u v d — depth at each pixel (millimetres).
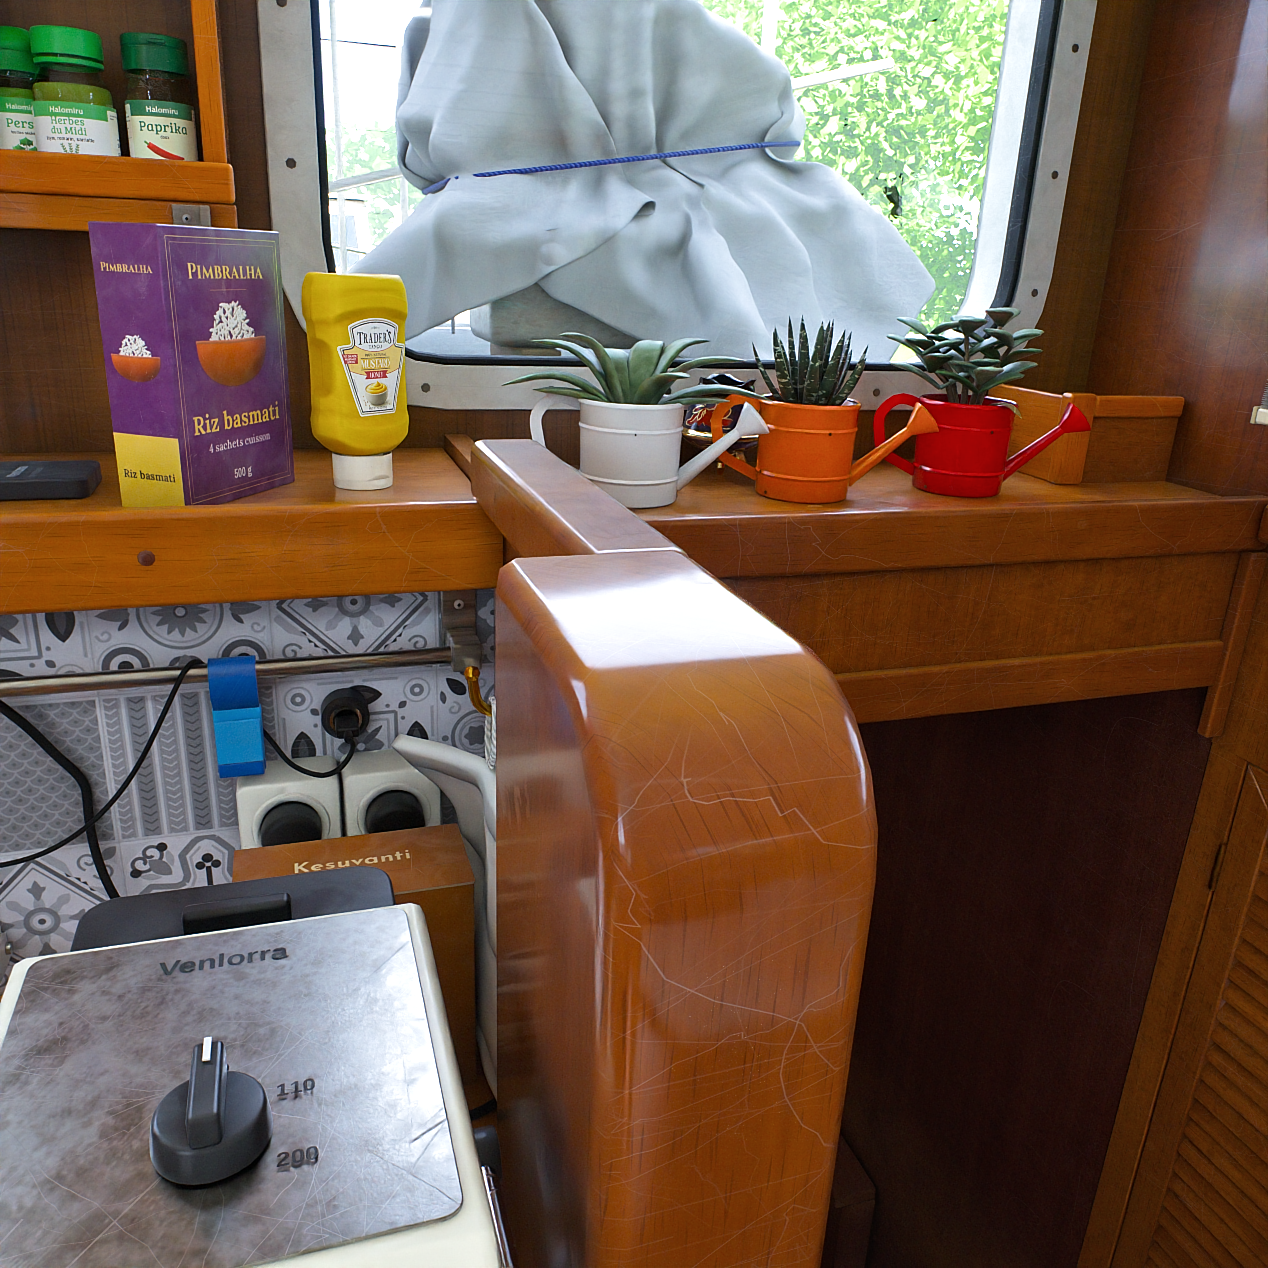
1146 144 1002
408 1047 334
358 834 710
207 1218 272
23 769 660
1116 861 1103
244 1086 300
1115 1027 1120
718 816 273
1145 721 1053
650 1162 298
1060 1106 1213
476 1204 282
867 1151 1664
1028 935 1249
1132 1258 1117
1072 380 1092
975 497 884
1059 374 1084
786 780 281
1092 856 1137
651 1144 296
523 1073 396
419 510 647
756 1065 299
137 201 689
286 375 717
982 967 1341
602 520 456
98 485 707
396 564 653
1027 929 1250
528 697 340
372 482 729
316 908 461
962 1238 1423
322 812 694
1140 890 1074
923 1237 1519
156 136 701
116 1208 273
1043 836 1212
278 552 628
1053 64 964
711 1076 295
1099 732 1115
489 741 585
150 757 684
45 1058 322
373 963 373
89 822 643
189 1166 278
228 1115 289
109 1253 261
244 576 626
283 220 804
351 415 702
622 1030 281
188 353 621
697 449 983
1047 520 815
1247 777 941
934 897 1436
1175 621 912
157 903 459
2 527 575
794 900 282
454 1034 631
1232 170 914
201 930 433
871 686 819
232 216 710
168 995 352
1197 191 950
